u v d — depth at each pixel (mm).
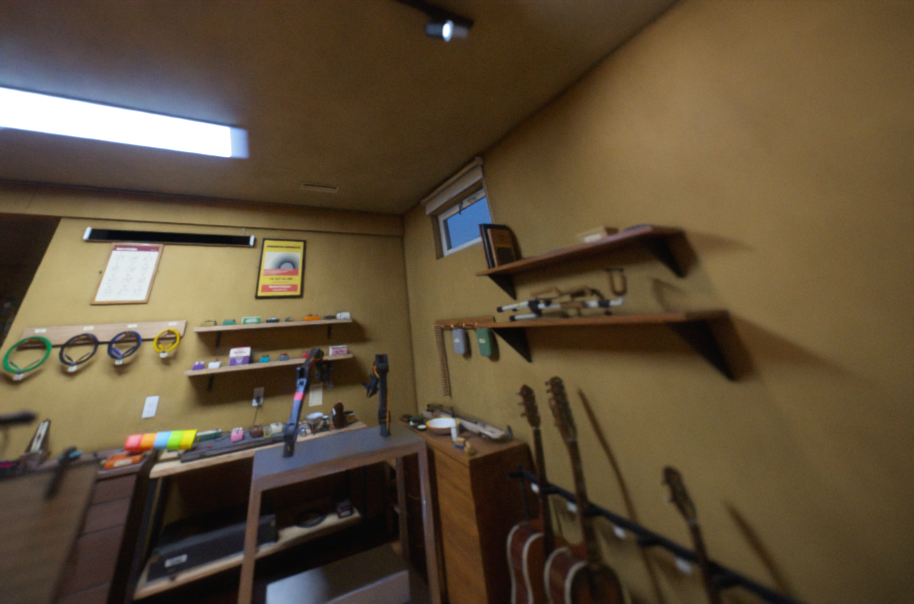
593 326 1433
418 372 2790
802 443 868
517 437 1736
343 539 2148
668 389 1154
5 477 770
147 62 1391
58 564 709
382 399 1956
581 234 1386
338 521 1907
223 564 1615
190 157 2138
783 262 941
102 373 2037
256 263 2721
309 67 1479
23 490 764
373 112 1820
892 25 823
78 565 1419
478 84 1662
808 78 943
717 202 1096
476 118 1941
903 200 777
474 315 2197
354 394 2576
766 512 910
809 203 911
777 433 910
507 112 1905
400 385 2754
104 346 2098
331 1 1189
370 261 3171
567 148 1680
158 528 1844
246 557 1321
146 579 1550
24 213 2212
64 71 1406
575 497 1254
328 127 1926
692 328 1046
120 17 1192
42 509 754
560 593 1063
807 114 935
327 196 2917
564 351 1547
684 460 1088
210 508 1964
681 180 1199
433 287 2743
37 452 1587
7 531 716
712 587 855
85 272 2229
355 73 1532
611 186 1440
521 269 1775
